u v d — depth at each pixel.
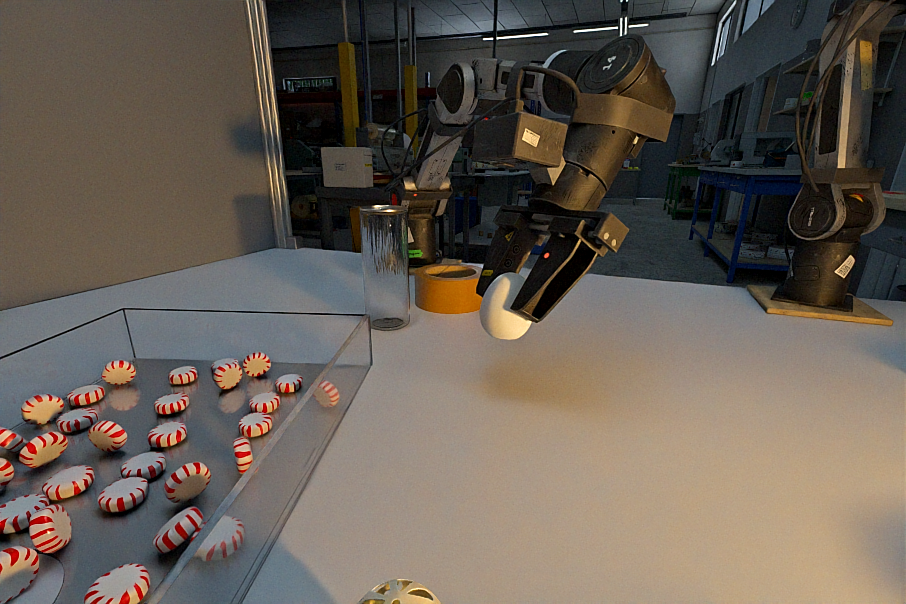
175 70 0.809
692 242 5.640
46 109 0.648
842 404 0.404
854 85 0.588
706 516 0.275
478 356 0.492
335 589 0.227
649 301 0.690
